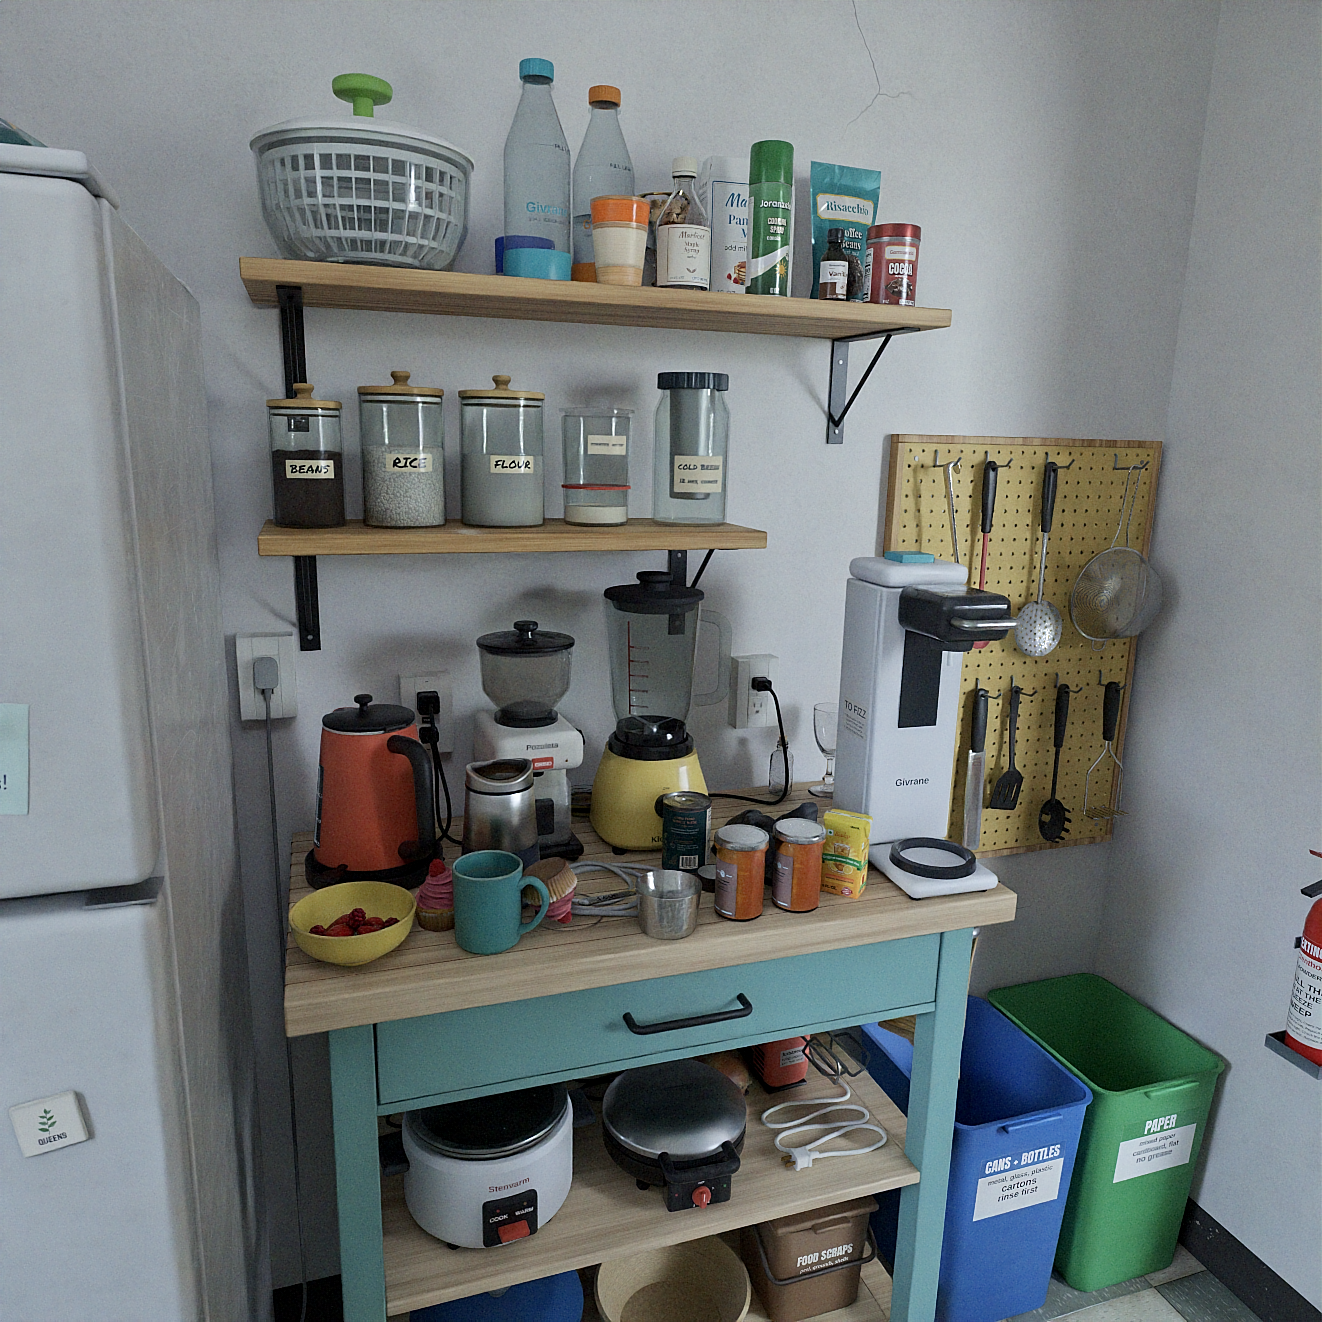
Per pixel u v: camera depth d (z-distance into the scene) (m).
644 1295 1.556
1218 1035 1.817
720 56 1.456
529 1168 1.240
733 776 1.721
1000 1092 1.896
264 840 1.484
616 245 1.256
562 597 1.553
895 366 1.654
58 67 1.206
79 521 0.670
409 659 1.497
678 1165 1.339
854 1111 1.551
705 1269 1.572
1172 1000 1.913
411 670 1.501
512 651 1.318
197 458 1.154
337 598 1.444
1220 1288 1.816
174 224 1.280
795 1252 1.481
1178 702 1.865
